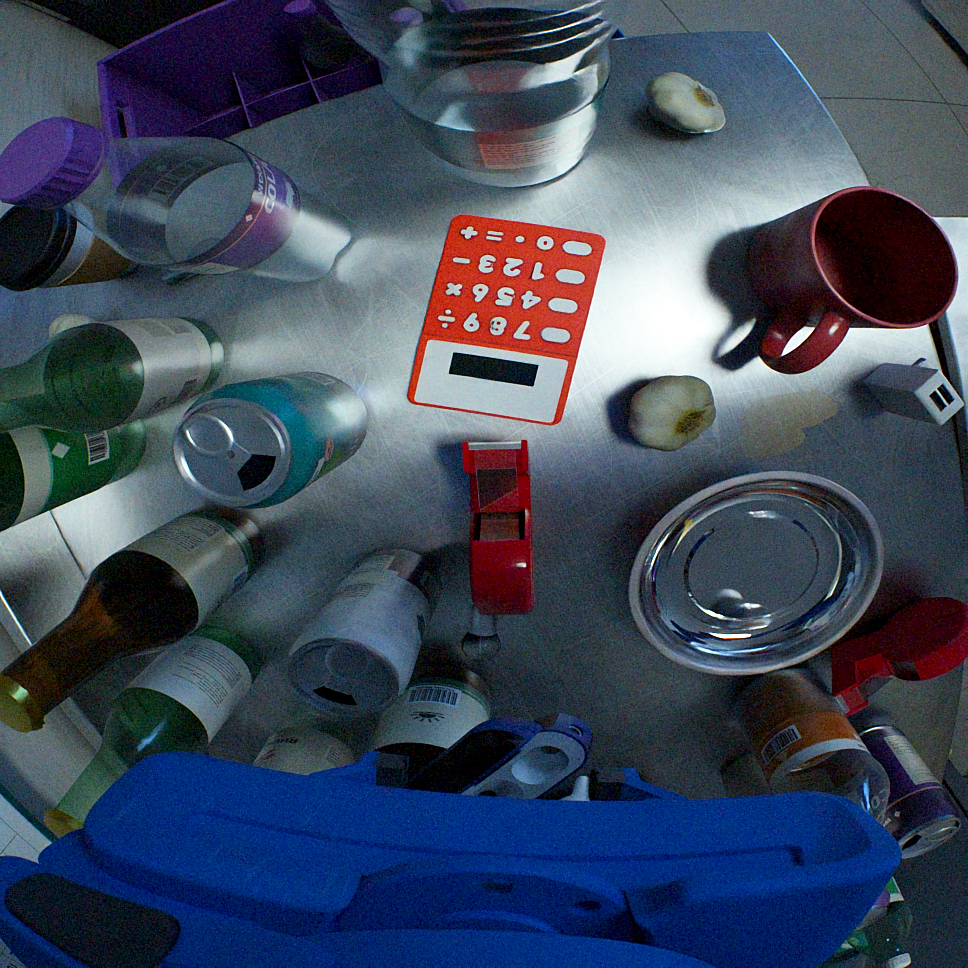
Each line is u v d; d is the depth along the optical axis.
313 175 0.323
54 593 0.371
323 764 0.373
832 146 0.298
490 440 0.366
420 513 0.381
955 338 0.374
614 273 0.335
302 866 0.108
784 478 0.329
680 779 0.437
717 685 0.408
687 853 0.125
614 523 0.377
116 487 0.387
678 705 0.414
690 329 0.342
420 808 0.149
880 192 0.223
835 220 0.298
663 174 0.314
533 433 0.364
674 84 0.261
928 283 0.257
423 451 0.370
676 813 0.150
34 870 0.062
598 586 0.389
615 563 0.384
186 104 0.678
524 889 0.100
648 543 0.343
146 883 0.093
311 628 0.274
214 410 0.254
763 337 0.324
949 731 0.420
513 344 0.345
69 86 0.475
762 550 0.364
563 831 0.140
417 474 0.374
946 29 0.754
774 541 0.362
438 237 0.333
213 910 0.092
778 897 0.090
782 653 0.370
